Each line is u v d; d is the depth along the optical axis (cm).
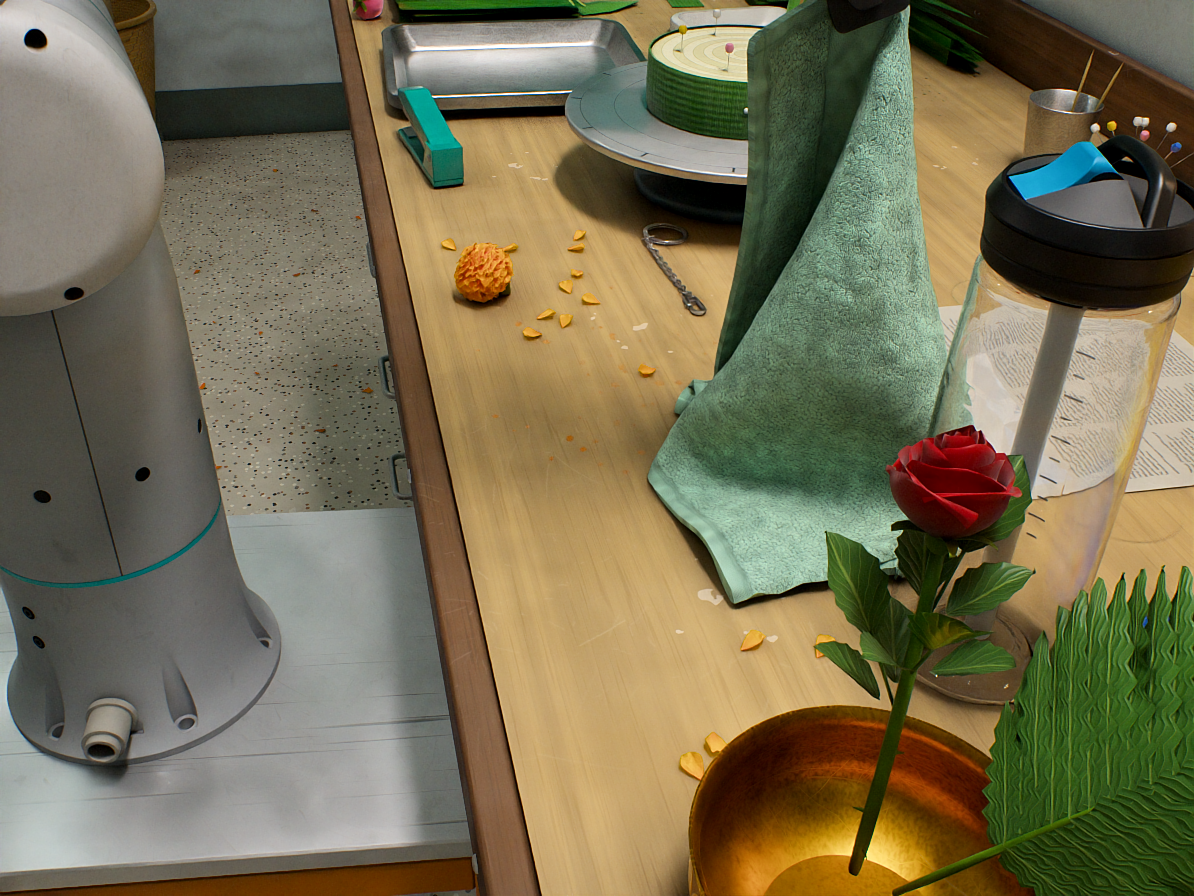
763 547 57.9
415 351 75.3
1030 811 34.6
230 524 84.3
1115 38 109.4
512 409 70.1
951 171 102.2
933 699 51.9
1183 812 31.7
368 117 109.7
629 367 74.3
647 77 93.0
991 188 42.4
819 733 44.4
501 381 72.6
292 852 62.3
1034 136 98.8
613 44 126.8
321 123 342.1
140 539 61.0
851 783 45.6
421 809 64.6
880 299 53.3
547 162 101.7
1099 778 33.2
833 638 54.4
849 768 45.6
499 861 44.7
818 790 45.6
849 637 55.0
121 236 45.5
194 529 63.8
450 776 66.5
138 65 293.6
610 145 87.4
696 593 57.2
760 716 50.9
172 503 61.6
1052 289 40.4
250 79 330.8
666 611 56.1
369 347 243.7
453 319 78.8
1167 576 59.0
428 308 80.0
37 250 44.4
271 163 323.0
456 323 78.4
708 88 87.3
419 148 101.6
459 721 50.4
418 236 89.1
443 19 130.4
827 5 49.6
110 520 59.5
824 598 57.1
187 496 62.5
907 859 44.4
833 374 55.4
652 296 82.1
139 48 291.7
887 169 51.2
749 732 43.0
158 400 58.5
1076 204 39.7
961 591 35.0
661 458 64.0
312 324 251.0
